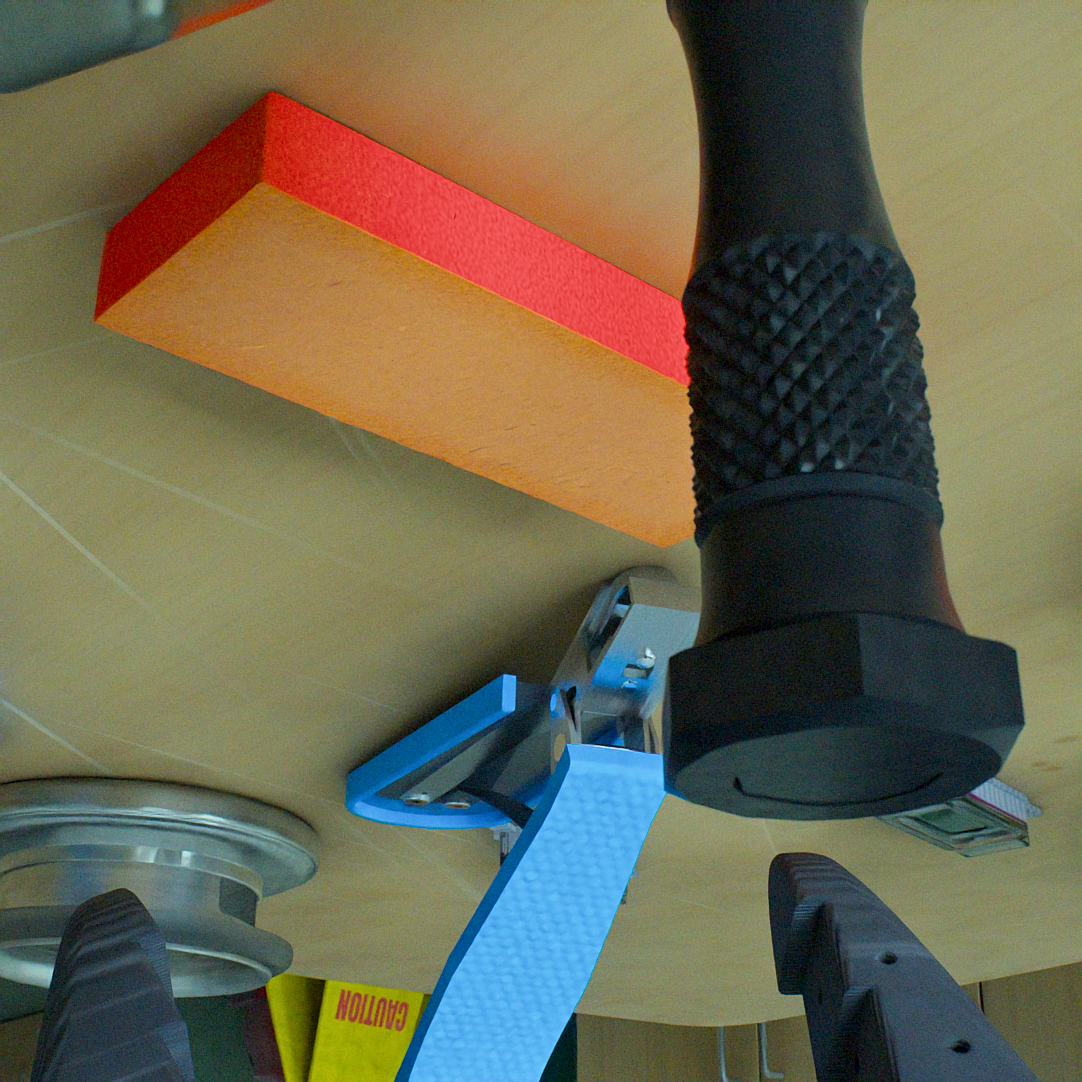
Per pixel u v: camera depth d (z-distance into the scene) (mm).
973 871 493
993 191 191
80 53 104
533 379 206
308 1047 2824
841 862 480
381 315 193
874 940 131
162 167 187
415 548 282
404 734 371
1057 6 163
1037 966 639
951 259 204
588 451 223
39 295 211
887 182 190
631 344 203
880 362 74
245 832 412
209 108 178
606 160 187
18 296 211
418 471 256
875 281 75
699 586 296
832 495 70
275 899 521
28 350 223
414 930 563
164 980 133
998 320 217
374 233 178
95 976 125
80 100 176
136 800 399
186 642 321
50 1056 118
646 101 177
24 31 104
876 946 130
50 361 226
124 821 400
